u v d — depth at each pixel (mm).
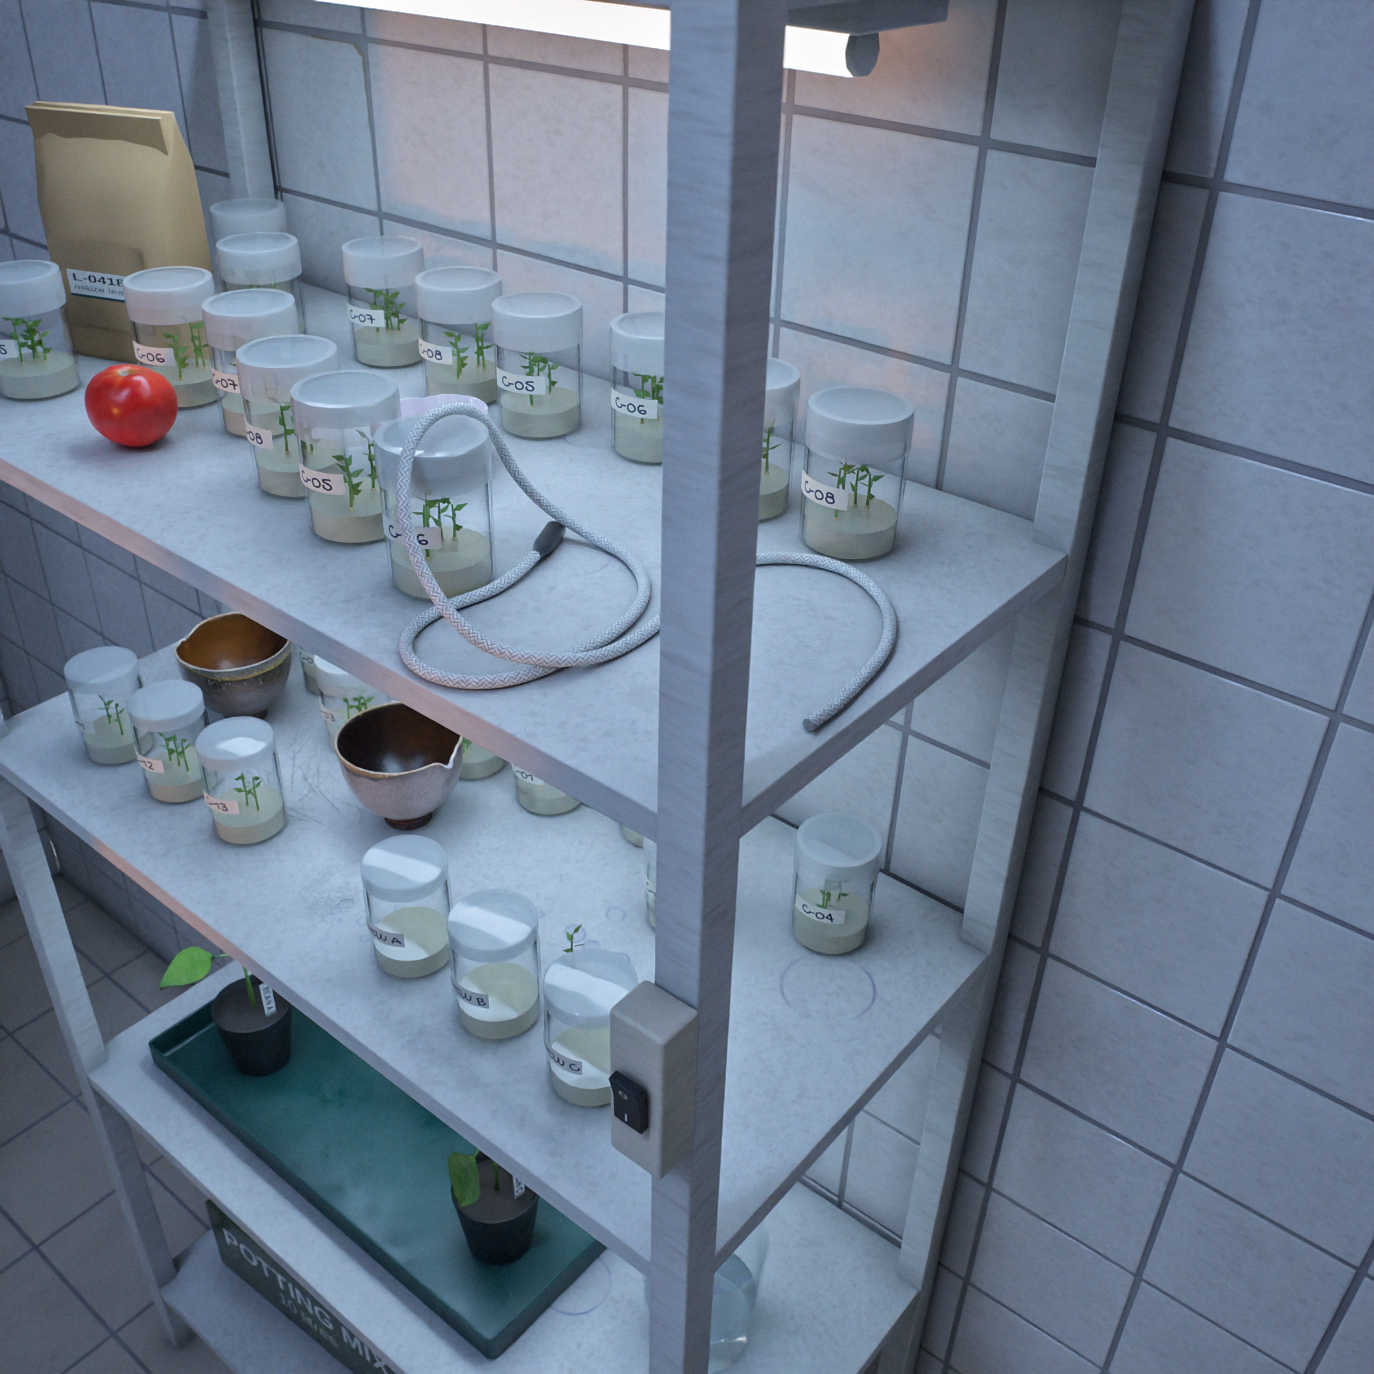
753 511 564
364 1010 1019
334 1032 1016
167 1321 1803
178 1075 1504
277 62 1241
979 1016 1125
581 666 760
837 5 602
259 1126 1478
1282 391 793
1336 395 774
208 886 1129
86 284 1111
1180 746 936
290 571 844
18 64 1530
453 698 730
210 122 1344
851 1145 1366
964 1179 1275
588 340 1136
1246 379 804
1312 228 745
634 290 1081
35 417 1042
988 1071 1194
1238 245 775
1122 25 731
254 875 1142
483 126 1111
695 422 531
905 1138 1307
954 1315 1375
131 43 1374
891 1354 1414
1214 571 867
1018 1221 1251
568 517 878
